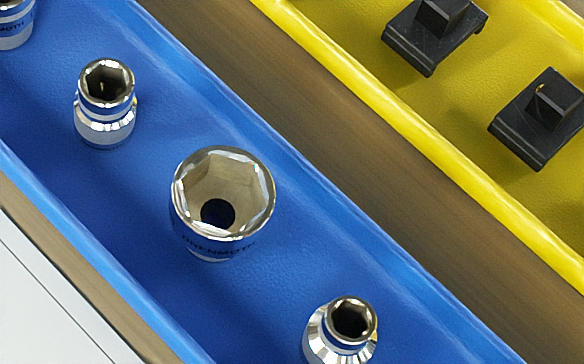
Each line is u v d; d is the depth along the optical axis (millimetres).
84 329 355
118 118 359
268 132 363
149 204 368
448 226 366
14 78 388
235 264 359
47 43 393
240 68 391
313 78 389
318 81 388
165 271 359
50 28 396
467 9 375
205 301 355
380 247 350
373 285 355
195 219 349
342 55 376
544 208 364
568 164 370
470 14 382
